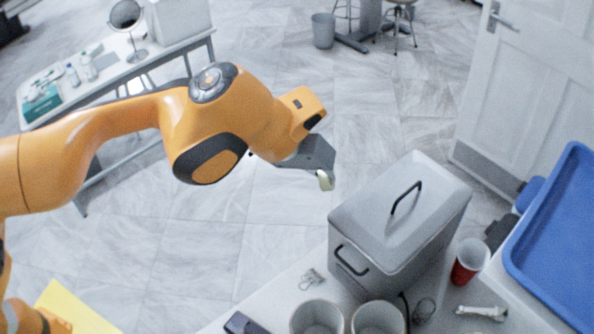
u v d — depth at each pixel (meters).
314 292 0.828
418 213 0.696
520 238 0.391
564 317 0.309
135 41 1.990
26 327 0.675
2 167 0.370
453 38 3.360
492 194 2.073
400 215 0.696
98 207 2.157
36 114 1.552
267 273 1.832
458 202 0.710
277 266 1.857
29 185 0.389
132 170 2.359
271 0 4.086
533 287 0.340
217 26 3.700
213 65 0.483
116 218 2.095
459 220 0.775
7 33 4.327
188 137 0.493
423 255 0.709
